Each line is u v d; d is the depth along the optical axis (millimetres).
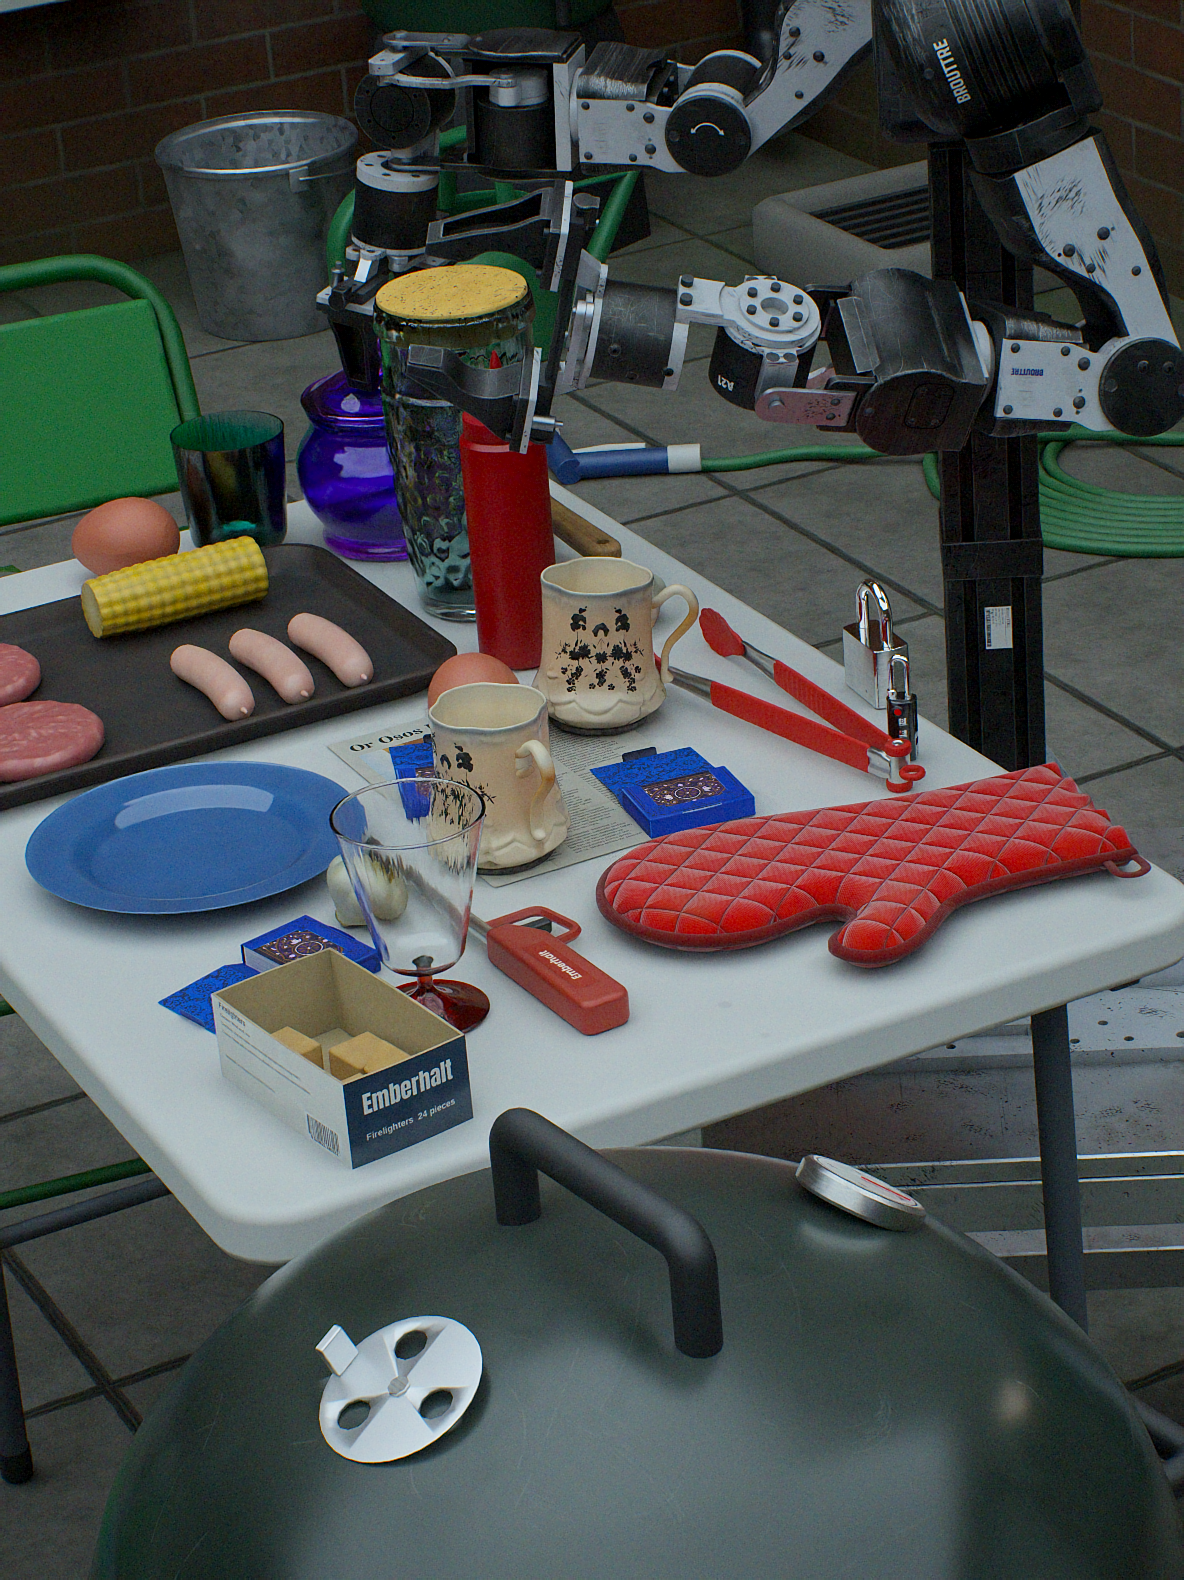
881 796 2338
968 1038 2545
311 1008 2115
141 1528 1655
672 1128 2060
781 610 4406
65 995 2189
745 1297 1634
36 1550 2927
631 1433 1570
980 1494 1580
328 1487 1585
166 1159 2036
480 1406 1591
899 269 2227
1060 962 2148
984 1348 1645
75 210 5661
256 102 5734
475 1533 1547
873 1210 1704
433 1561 1545
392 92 2598
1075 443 4800
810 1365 1604
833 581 4470
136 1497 1676
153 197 5712
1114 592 4382
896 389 2178
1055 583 4417
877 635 2452
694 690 2465
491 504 2490
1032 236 2190
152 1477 1672
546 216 2126
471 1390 1588
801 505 4684
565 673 2418
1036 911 2193
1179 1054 2518
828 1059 2093
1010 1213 2446
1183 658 4210
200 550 2640
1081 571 4443
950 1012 2122
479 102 2592
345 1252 1729
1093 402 2216
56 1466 3022
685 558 4563
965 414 2201
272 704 2516
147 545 2688
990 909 2199
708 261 5537
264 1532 1588
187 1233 3312
